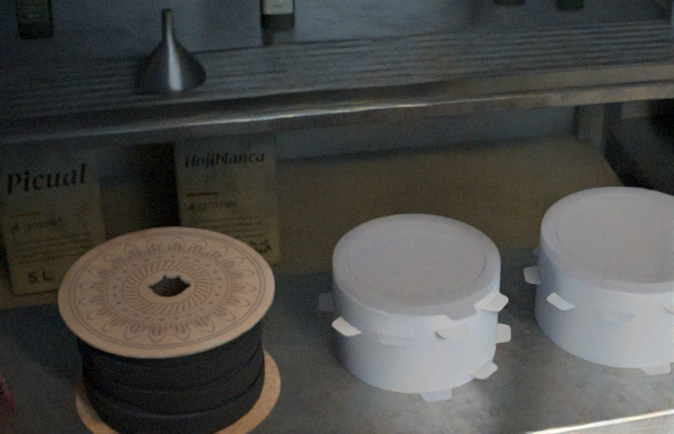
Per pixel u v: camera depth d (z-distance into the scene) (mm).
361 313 799
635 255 877
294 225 2408
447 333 799
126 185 2462
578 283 844
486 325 830
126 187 2456
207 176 2158
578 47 2112
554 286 862
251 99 1867
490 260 851
